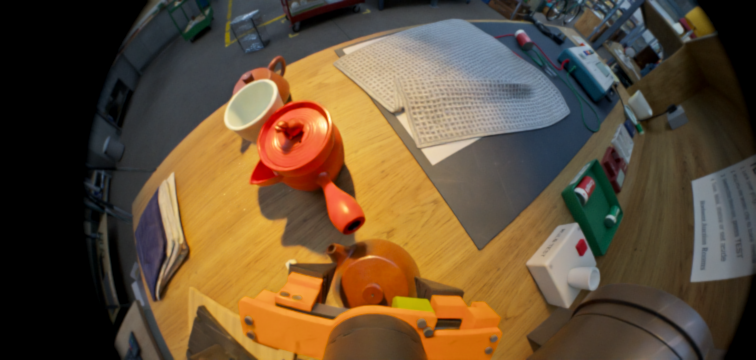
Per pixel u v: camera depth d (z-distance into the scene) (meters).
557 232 0.268
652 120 0.546
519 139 0.309
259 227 0.205
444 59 0.321
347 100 0.269
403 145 0.268
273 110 0.155
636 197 0.342
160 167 0.170
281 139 0.153
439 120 0.281
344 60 0.282
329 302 0.204
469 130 0.287
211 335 0.135
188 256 0.164
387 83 0.282
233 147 0.217
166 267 0.134
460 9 1.942
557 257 0.224
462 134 0.283
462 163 0.275
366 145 0.258
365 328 0.076
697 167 0.171
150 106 0.797
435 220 0.252
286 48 1.297
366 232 0.232
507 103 0.321
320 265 0.140
